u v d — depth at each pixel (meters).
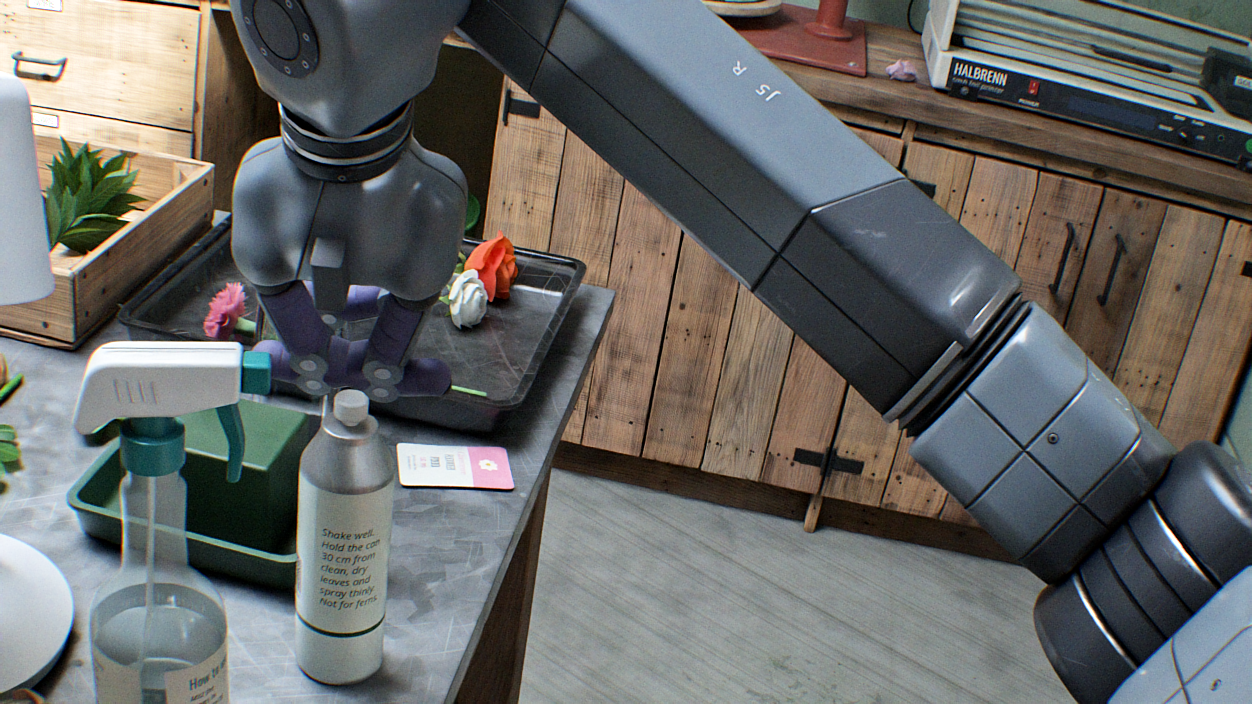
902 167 2.381
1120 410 0.504
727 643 2.380
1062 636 0.496
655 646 2.340
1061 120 2.380
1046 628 0.505
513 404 1.072
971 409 0.515
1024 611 2.604
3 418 0.994
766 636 2.415
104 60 2.471
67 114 2.532
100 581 0.851
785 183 0.525
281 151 0.609
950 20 2.307
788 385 2.578
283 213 0.613
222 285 1.249
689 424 2.642
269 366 0.636
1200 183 2.295
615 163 0.578
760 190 0.533
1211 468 0.477
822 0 2.525
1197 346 2.428
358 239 0.607
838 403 2.580
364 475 0.748
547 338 1.181
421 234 0.624
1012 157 2.349
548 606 2.390
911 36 2.779
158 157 1.328
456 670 0.845
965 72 2.343
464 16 0.580
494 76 3.005
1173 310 2.405
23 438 0.976
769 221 0.540
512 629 1.463
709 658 2.334
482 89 3.021
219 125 2.611
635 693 2.222
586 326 1.307
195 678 0.682
